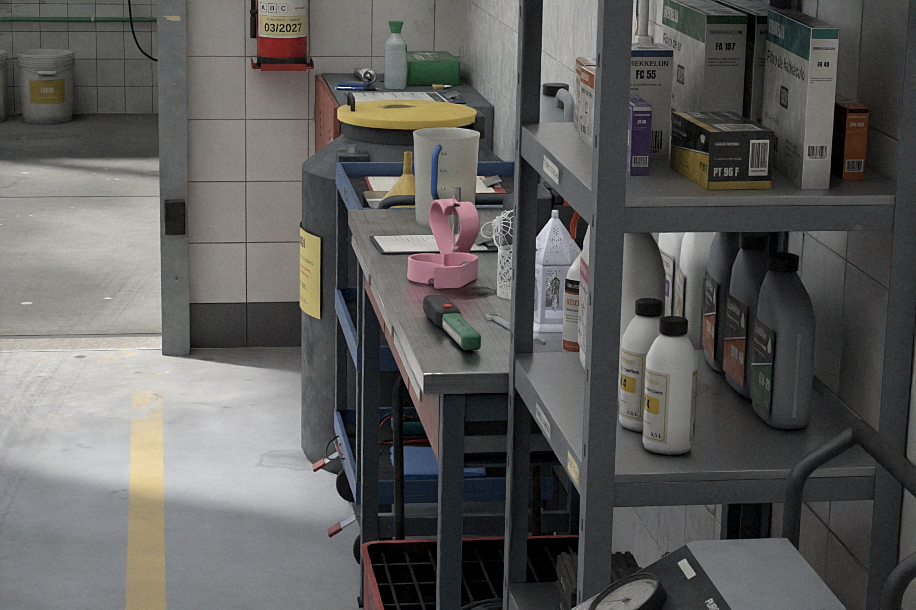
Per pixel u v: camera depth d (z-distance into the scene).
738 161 2.644
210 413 6.105
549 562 4.459
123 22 11.443
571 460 2.780
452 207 4.004
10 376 6.441
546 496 4.876
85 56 11.457
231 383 6.414
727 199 2.609
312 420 5.621
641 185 2.671
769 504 3.328
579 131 3.015
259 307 6.798
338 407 5.338
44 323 7.075
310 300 5.541
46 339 6.874
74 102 11.509
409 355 3.443
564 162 2.824
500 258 3.777
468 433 3.364
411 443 5.201
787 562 2.493
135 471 5.580
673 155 2.784
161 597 4.723
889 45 2.767
